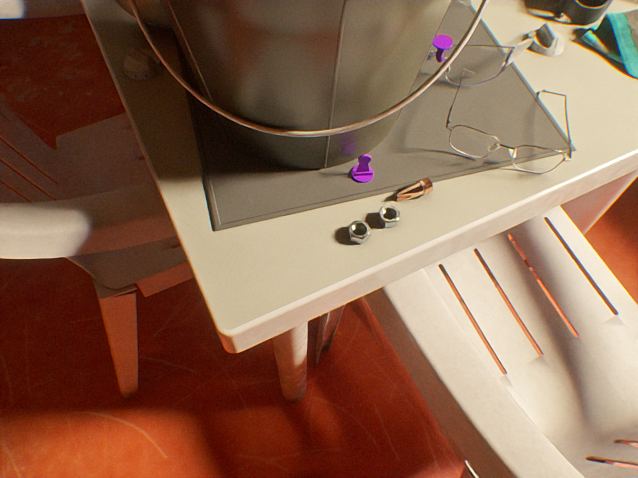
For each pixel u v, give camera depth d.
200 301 1.245
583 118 0.605
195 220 0.514
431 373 0.521
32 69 1.668
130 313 0.865
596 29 0.690
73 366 1.152
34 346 1.174
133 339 0.935
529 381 0.758
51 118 1.554
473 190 0.543
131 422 1.091
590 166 0.566
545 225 0.877
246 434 1.085
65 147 0.964
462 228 0.517
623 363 0.774
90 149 0.969
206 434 1.082
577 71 0.650
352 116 0.473
